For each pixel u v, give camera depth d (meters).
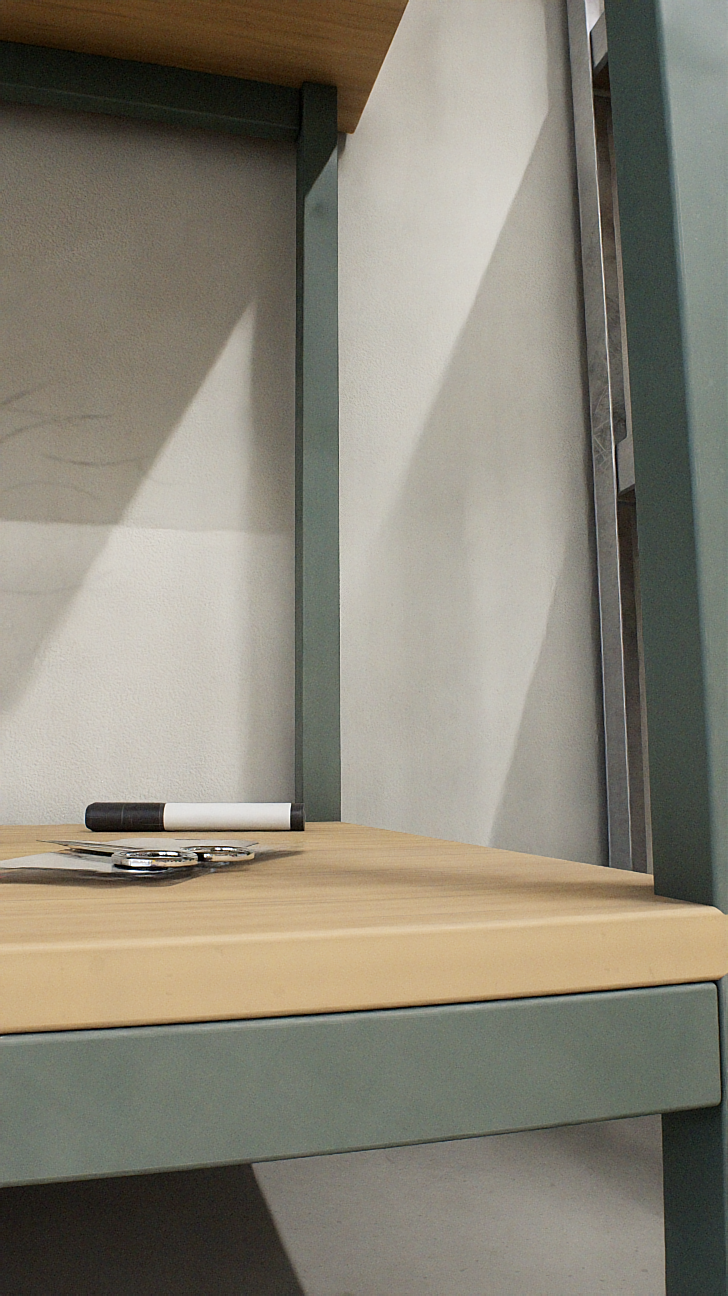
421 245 0.882
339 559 0.748
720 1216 0.228
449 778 0.821
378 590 0.826
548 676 0.859
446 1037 0.213
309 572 0.739
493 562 0.859
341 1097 0.205
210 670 0.779
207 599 0.786
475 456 0.868
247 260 0.834
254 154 0.850
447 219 0.893
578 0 0.917
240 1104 0.199
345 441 0.836
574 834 0.845
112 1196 0.565
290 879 0.313
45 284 0.784
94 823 0.590
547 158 0.933
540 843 0.835
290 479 0.818
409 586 0.834
